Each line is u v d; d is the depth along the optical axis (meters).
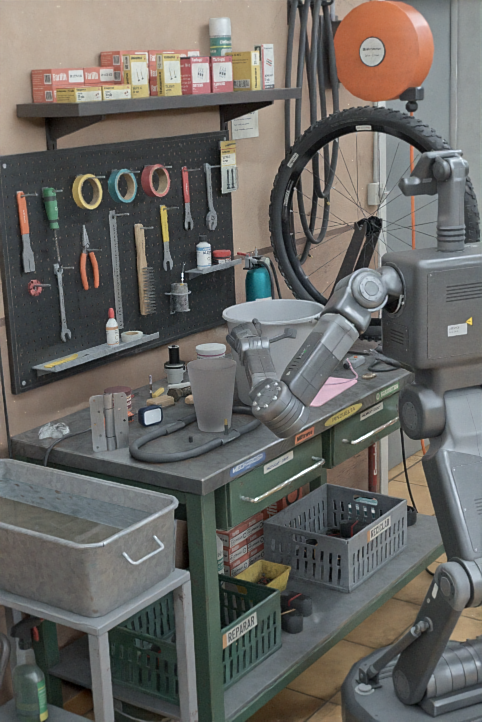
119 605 2.374
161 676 2.817
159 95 3.009
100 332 3.123
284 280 3.719
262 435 2.811
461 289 2.500
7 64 2.760
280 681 2.936
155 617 3.086
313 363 2.421
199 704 2.706
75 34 2.940
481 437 2.590
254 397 2.473
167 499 2.503
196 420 2.942
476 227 3.311
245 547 3.543
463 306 2.512
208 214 3.454
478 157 5.182
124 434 2.750
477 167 5.196
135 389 3.265
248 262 3.423
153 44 3.199
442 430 2.590
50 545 2.329
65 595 2.350
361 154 4.247
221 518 2.658
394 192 4.840
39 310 2.919
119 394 2.723
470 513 2.532
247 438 2.793
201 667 2.673
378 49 3.776
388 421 3.269
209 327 3.542
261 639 2.982
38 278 2.904
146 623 3.153
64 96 2.711
